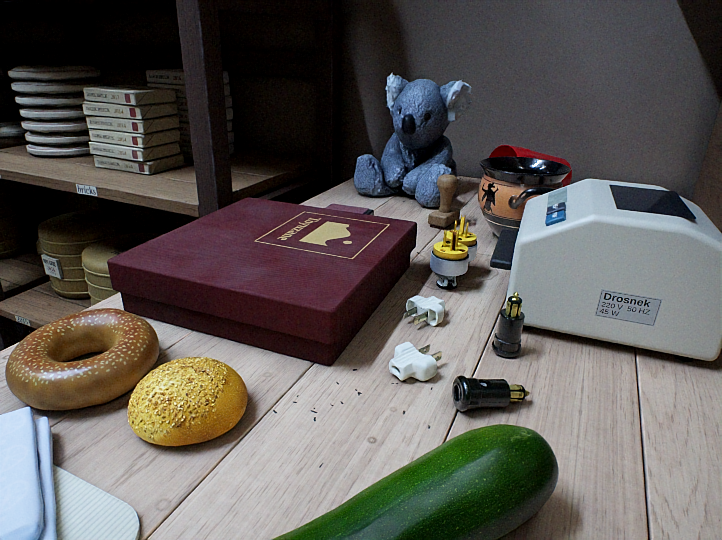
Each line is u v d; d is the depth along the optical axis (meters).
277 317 0.386
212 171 0.736
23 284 1.301
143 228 1.478
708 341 0.385
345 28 0.996
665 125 0.824
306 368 0.390
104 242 1.110
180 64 1.176
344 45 1.010
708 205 0.713
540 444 0.250
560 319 0.422
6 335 1.244
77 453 0.303
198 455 0.304
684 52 0.777
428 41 0.937
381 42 0.975
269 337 0.403
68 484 0.276
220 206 0.763
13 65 1.462
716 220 0.657
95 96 0.925
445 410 0.347
